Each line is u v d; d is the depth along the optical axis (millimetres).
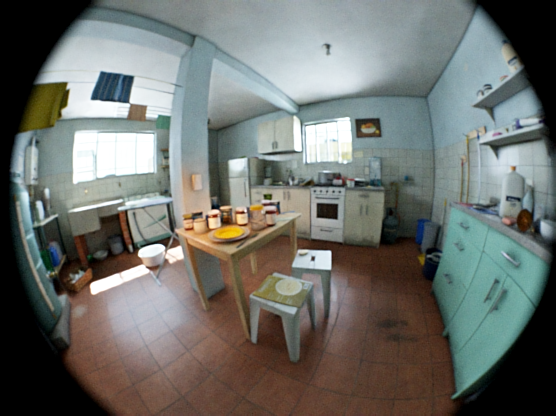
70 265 844
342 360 615
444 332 480
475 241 469
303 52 1274
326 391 426
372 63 1289
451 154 1257
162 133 2663
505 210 278
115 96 481
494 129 420
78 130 1011
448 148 1314
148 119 2270
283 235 2829
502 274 190
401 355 510
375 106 2155
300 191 2477
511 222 201
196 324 887
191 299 1159
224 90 2004
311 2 592
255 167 3082
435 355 377
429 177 1902
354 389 400
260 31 935
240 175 2996
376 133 2242
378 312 945
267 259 1998
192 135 1056
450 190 1346
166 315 892
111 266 1298
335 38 1001
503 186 293
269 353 718
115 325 553
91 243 1398
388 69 1316
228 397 380
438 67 880
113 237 1739
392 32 712
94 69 473
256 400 386
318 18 765
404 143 2041
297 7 656
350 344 724
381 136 2217
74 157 1062
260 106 2786
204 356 627
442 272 802
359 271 1569
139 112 1343
